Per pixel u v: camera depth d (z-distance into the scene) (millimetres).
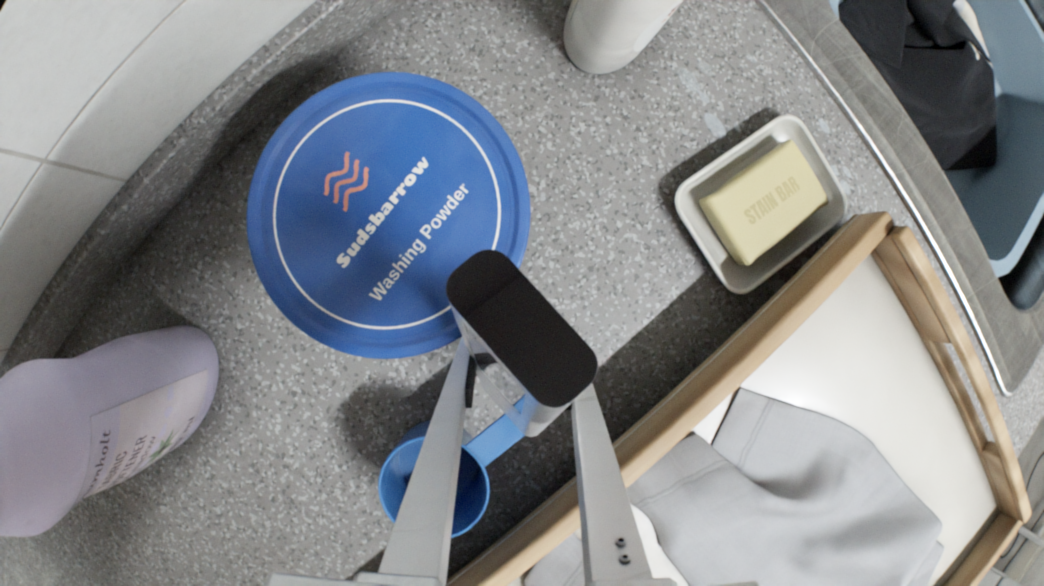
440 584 127
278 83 337
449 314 278
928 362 385
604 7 282
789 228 376
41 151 203
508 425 332
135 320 361
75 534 360
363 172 271
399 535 139
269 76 320
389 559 133
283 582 100
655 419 355
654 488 357
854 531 376
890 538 363
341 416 378
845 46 396
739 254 376
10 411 164
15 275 250
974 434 385
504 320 143
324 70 366
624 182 387
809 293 340
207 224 363
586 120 383
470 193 276
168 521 369
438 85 271
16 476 160
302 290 271
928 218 407
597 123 384
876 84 400
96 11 167
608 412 393
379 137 271
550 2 377
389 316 275
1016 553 1490
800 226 397
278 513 376
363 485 381
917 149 405
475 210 277
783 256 388
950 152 595
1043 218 494
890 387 382
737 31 390
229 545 374
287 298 270
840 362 377
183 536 370
